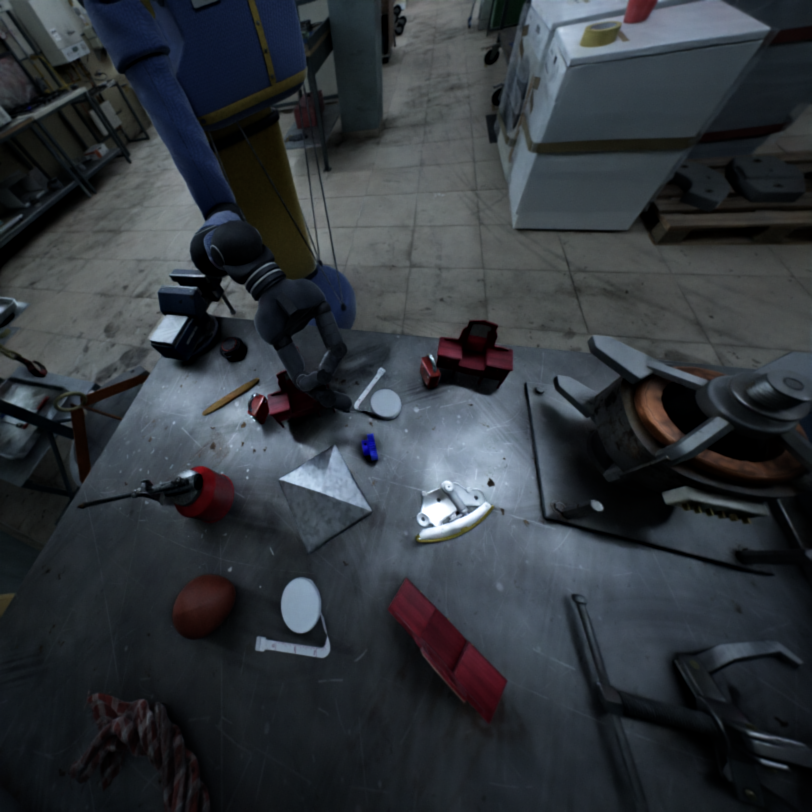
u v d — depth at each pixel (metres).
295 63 0.849
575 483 0.396
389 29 4.094
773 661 0.292
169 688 0.371
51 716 0.379
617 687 0.302
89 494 0.544
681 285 1.421
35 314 2.464
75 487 1.478
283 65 0.831
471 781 0.288
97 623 0.427
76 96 3.483
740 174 1.514
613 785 0.272
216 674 0.370
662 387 0.309
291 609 0.380
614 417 0.333
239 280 0.438
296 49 0.836
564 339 1.389
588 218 1.668
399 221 2.160
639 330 1.339
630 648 0.314
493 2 3.876
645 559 0.349
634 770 0.261
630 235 1.654
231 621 0.396
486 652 0.334
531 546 0.377
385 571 0.393
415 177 2.452
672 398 0.307
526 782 0.282
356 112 2.899
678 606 0.324
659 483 0.304
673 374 0.297
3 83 3.348
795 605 0.308
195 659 0.382
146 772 0.335
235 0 0.709
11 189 3.440
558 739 0.292
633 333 1.337
